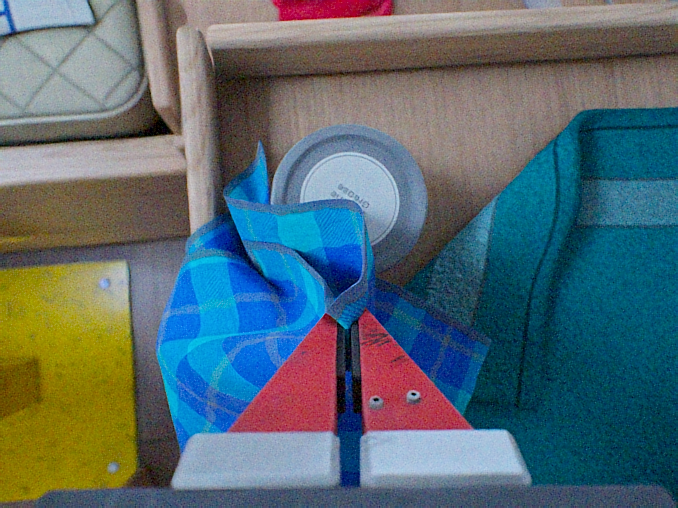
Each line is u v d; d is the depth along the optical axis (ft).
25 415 3.605
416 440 0.276
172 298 0.758
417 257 0.892
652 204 0.916
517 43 0.850
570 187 0.817
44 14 1.490
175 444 3.707
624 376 0.886
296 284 0.718
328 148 0.725
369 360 0.372
